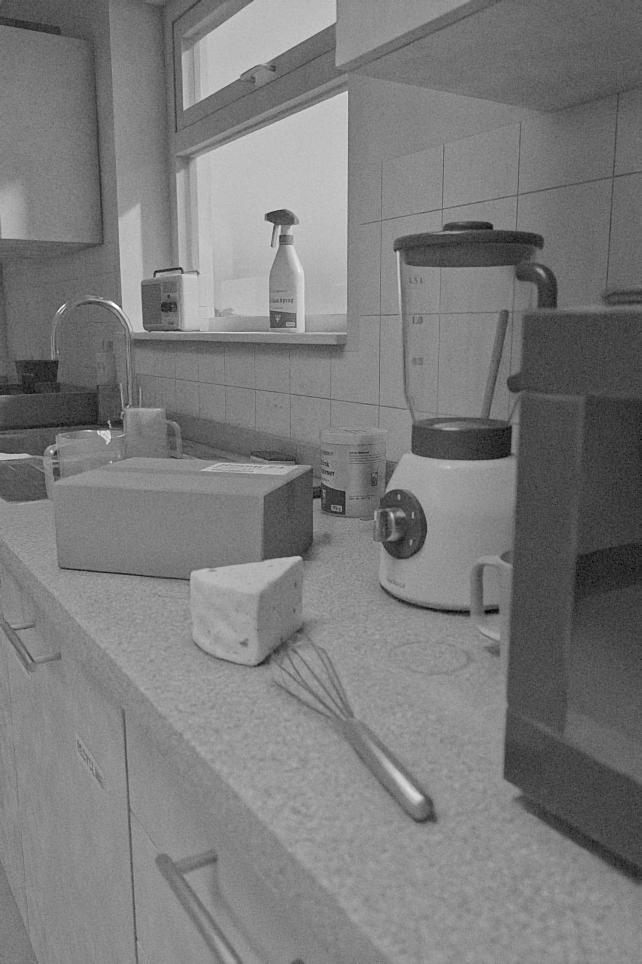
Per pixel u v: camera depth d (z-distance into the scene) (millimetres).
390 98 1254
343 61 813
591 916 386
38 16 2858
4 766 1439
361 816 467
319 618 787
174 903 698
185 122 2291
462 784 499
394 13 739
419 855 432
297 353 1570
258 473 978
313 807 476
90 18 2394
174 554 901
